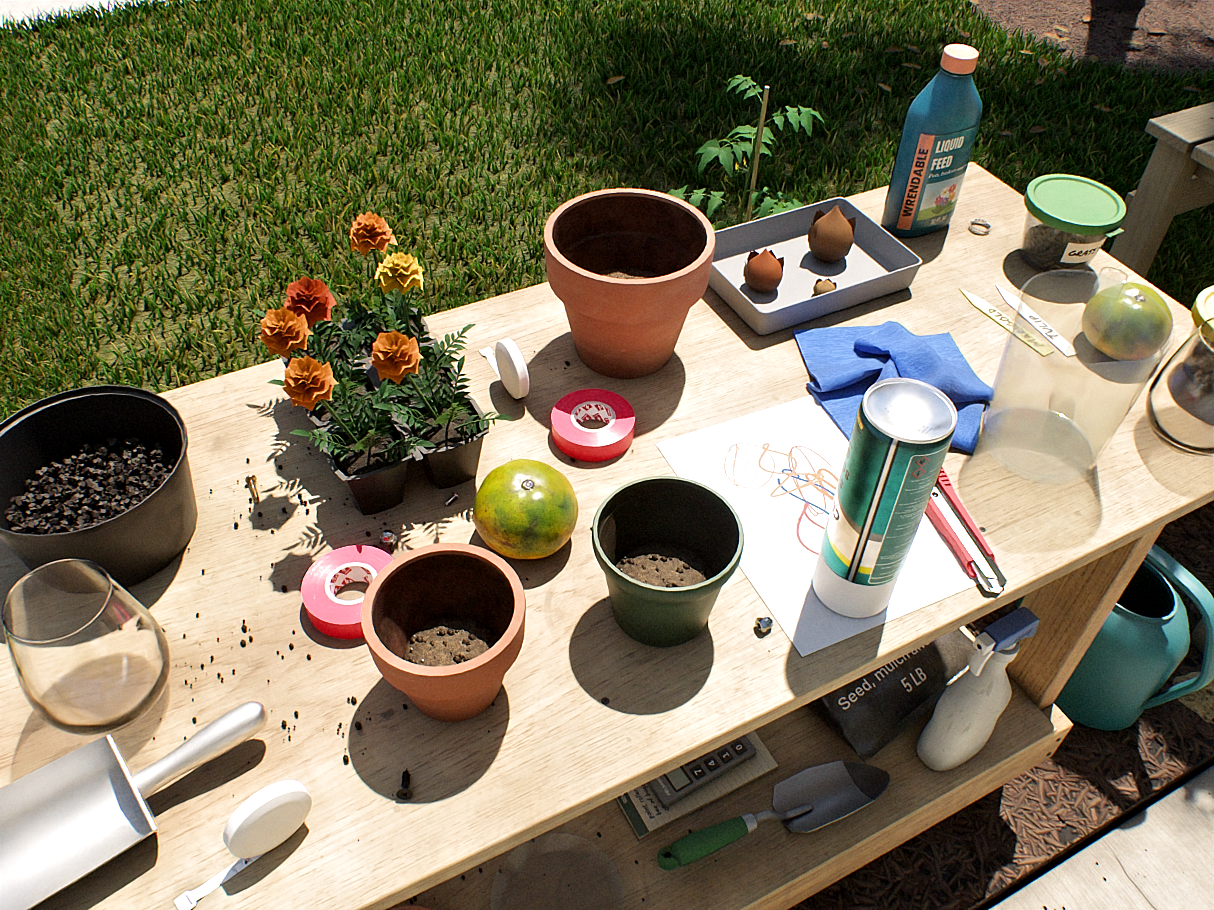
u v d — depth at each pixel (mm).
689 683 717
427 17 3391
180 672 711
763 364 964
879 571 717
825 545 737
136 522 719
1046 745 1355
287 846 626
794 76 3162
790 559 798
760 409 920
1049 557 807
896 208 1103
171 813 638
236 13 3403
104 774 639
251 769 661
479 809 647
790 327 1005
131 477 773
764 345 984
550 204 2582
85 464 819
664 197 927
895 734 1281
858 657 736
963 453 888
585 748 679
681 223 931
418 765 667
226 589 762
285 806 602
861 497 676
